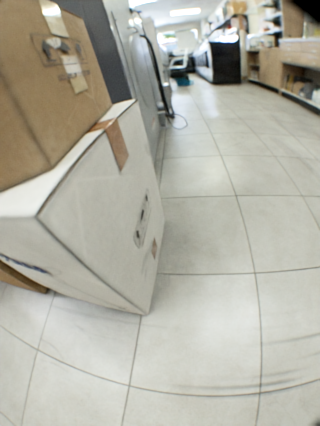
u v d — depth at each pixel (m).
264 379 0.231
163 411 0.247
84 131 0.190
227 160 0.766
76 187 0.150
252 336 0.310
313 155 0.650
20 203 0.123
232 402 0.221
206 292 0.420
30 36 0.076
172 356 0.336
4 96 0.080
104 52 0.369
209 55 2.055
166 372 0.313
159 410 0.250
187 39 5.346
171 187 0.726
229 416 0.199
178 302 0.424
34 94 0.102
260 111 1.189
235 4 1.419
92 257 0.178
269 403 0.185
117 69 0.417
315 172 0.569
